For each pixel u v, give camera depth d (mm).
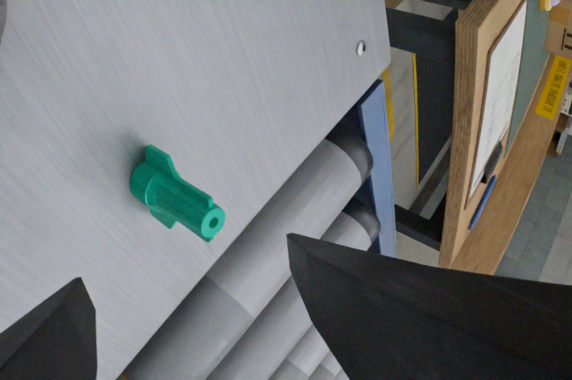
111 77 103
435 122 3113
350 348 71
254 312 218
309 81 175
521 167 944
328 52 177
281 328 269
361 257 70
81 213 112
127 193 124
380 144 278
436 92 2889
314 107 186
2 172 86
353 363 71
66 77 92
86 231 116
